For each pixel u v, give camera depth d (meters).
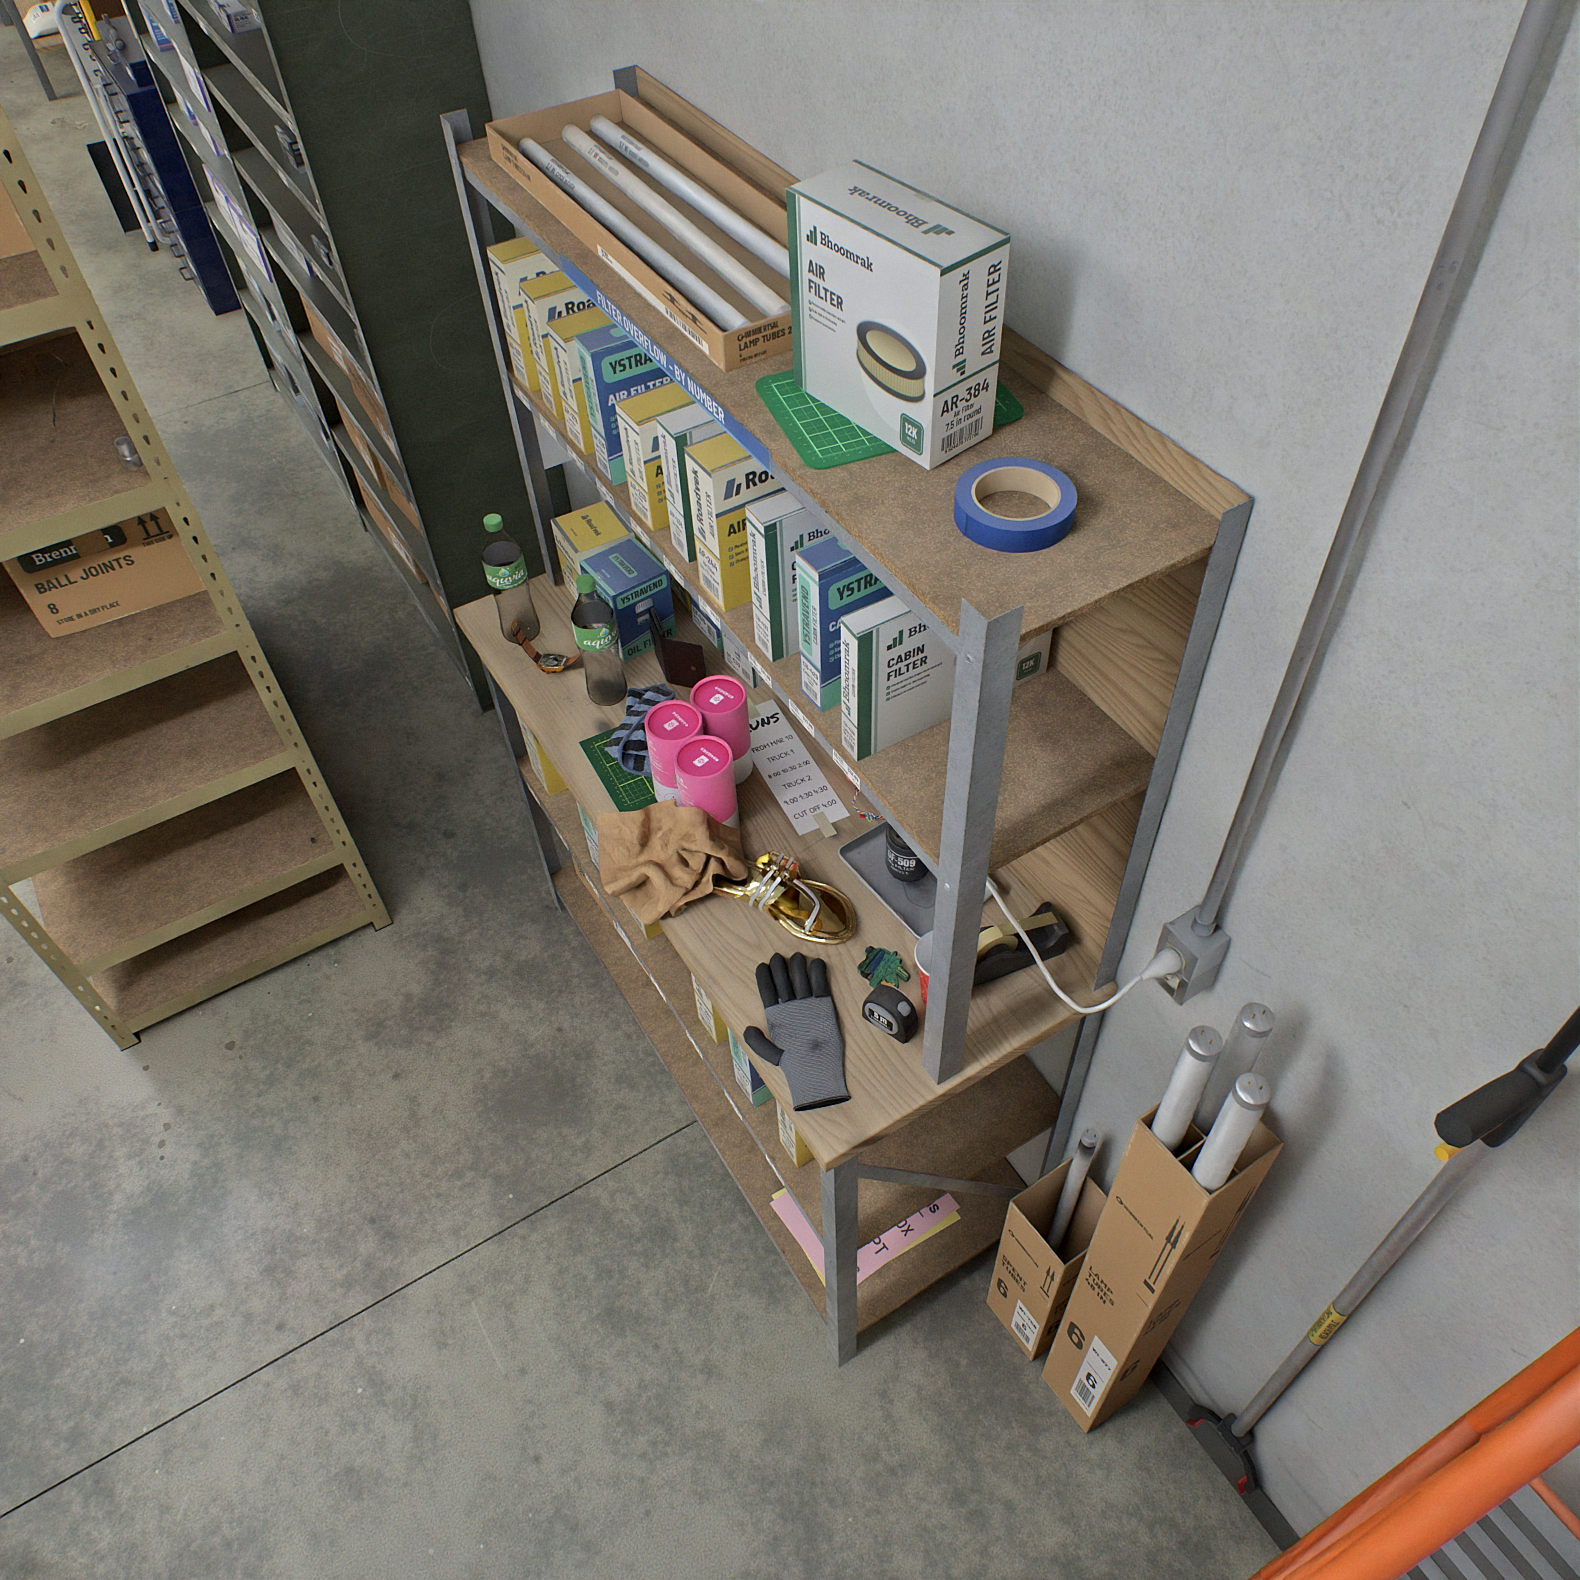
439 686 3.446
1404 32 0.851
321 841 2.721
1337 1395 1.718
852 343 1.233
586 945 2.894
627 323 1.468
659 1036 2.613
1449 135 0.854
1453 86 0.838
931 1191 1.982
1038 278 1.275
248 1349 2.339
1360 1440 1.716
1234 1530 2.113
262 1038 2.758
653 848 1.907
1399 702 1.104
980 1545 2.108
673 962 2.265
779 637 1.532
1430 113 0.859
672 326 1.435
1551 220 0.821
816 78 1.459
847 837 1.927
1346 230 0.952
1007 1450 2.199
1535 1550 1.219
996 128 1.235
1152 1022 1.720
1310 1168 1.538
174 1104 2.662
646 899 1.849
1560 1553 1.217
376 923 2.916
